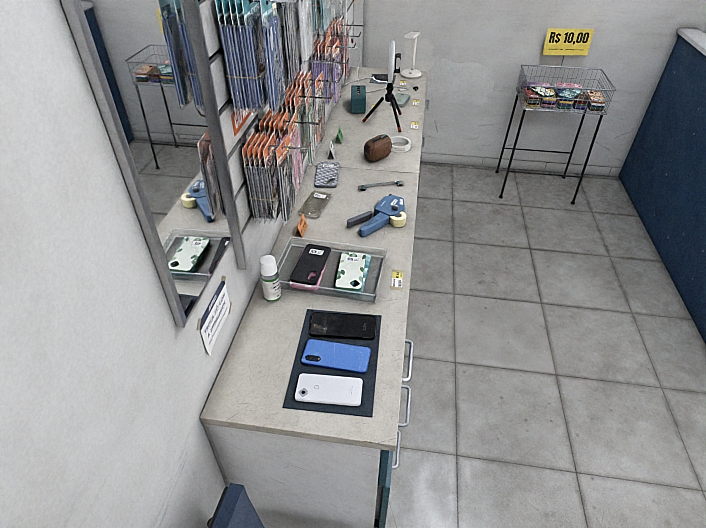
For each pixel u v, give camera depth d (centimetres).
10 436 52.4
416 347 226.7
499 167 353.5
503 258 275.7
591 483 178.7
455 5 289.0
